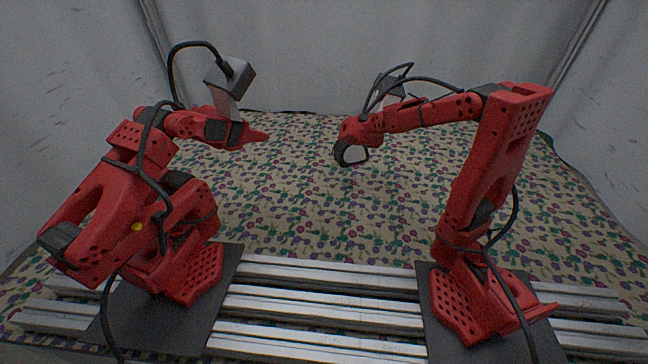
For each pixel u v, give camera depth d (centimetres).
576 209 49.1
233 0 61.7
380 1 58.6
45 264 41.9
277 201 51.4
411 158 61.1
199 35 68.4
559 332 31.5
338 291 37.8
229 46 68.6
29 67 42.8
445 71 66.3
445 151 62.9
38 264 41.9
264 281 38.4
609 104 50.3
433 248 34.3
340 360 29.3
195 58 72.1
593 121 53.2
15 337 34.1
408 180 55.5
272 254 42.7
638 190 44.3
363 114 38.0
